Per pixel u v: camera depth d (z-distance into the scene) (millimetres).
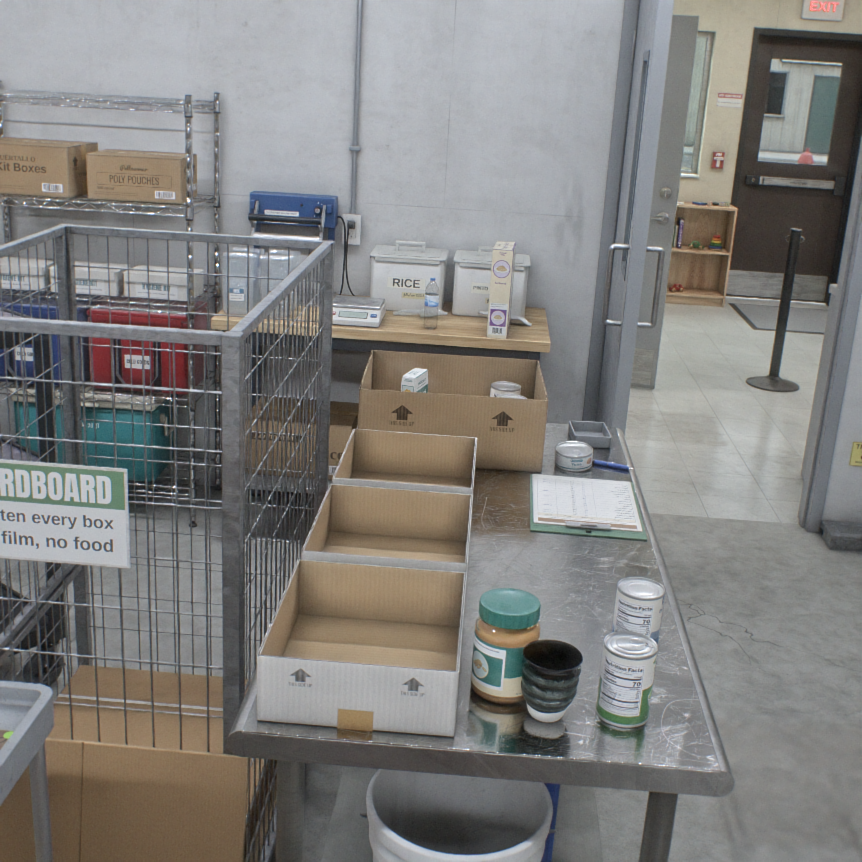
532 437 2486
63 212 4377
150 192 3970
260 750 1495
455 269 4091
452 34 4085
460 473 2431
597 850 2232
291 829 1598
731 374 7002
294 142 4240
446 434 2489
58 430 4221
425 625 1787
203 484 4699
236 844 1984
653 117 3239
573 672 1508
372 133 4212
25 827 2000
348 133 4217
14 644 2569
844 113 8986
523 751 1478
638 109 3553
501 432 2484
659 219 6181
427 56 4114
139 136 4268
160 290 4090
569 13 4038
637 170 3395
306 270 2350
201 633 3502
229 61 4162
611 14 4030
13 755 1478
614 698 1536
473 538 2139
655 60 3190
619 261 3890
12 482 1849
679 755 1488
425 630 1771
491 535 2158
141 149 4283
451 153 4217
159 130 4257
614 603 1909
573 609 1879
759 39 8854
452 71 4125
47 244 4421
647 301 6396
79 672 2904
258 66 4162
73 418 2849
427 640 1740
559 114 4149
